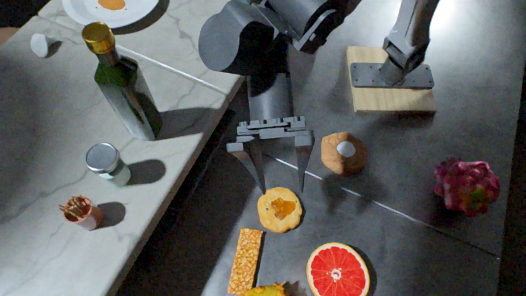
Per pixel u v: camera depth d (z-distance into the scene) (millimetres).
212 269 640
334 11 365
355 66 841
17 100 573
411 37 645
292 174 734
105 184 516
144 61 624
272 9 418
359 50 877
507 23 973
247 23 329
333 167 735
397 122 807
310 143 373
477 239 693
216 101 593
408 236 688
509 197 1714
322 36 390
